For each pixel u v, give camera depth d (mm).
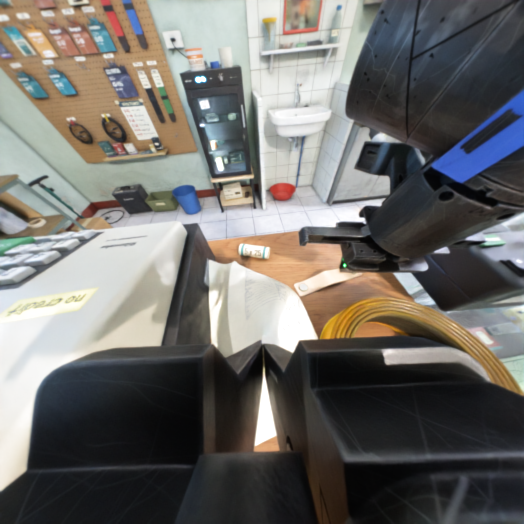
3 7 957
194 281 195
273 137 1655
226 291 261
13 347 80
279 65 1261
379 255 139
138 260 134
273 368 60
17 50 1080
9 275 122
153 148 1518
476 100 60
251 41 1155
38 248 157
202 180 1953
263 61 1237
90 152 1589
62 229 1580
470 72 57
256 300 157
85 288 111
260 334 110
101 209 2121
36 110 1331
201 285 217
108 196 1996
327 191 1766
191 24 1079
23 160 1462
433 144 80
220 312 242
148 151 1584
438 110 68
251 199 1859
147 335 119
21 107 1308
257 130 1354
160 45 1122
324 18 1108
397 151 130
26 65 1133
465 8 53
